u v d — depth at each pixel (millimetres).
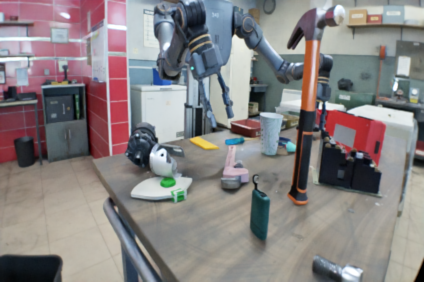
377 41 3885
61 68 3127
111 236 1667
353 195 484
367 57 4066
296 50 5266
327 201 462
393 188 508
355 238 347
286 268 295
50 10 2896
